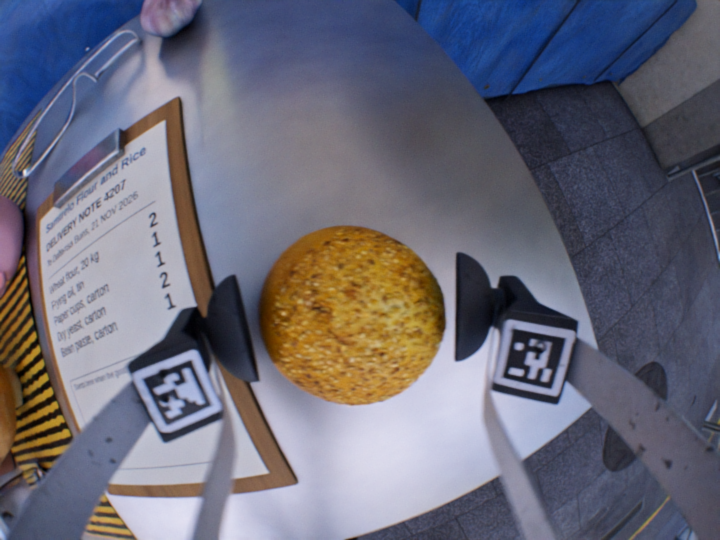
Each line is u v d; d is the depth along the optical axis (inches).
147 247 4.49
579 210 35.63
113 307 4.35
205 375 2.27
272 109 4.99
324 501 4.30
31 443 3.83
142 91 5.04
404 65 5.17
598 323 34.04
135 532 3.88
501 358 2.40
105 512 3.84
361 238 3.65
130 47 5.07
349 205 4.82
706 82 15.66
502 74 27.86
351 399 3.50
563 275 4.81
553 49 23.21
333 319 3.26
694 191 38.09
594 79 33.27
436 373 4.59
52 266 4.37
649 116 34.59
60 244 4.43
